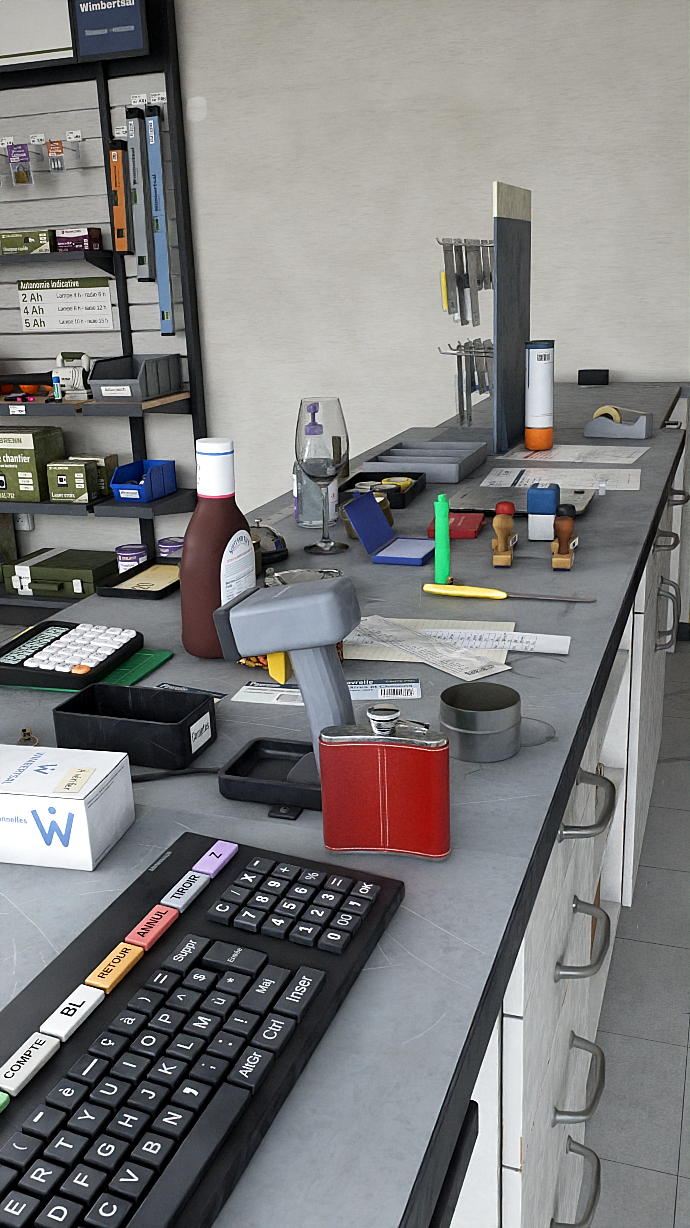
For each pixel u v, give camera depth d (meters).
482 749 0.939
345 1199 0.508
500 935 0.701
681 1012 2.018
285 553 1.631
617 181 3.581
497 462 2.354
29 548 4.800
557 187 3.647
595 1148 1.719
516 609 1.356
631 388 3.567
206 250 4.123
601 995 1.906
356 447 4.155
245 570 1.224
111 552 4.544
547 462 2.330
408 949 0.691
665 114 3.477
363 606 1.394
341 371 4.086
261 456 4.298
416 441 2.681
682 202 3.535
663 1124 1.760
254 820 0.862
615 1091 1.834
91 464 4.180
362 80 3.755
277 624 0.841
